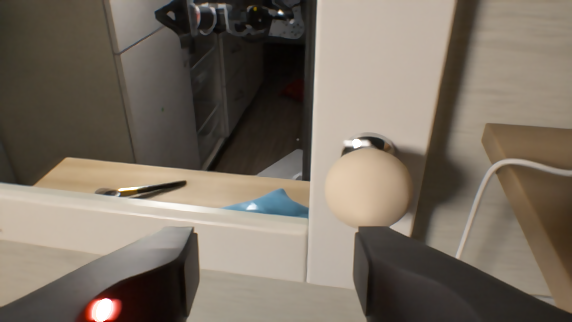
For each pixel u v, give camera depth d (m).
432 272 0.094
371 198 0.266
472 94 0.329
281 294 0.482
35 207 0.431
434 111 0.304
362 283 0.111
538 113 0.327
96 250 0.447
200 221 0.400
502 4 0.293
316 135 0.331
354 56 0.294
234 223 0.396
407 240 0.112
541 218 0.233
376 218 0.268
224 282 0.489
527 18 0.295
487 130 0.330
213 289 0.499
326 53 0.297
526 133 0.319
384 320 0.102
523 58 0.309
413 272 0.094
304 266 0.403
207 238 0.408
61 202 0.425
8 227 0.455
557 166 0.279
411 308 0.096
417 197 0.343
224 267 0.423
